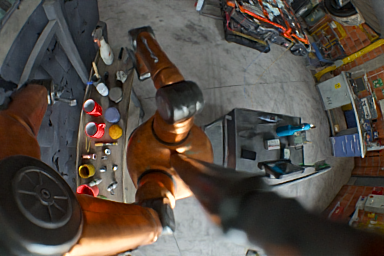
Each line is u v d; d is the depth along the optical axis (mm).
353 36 2130
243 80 2068
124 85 788
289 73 2451
